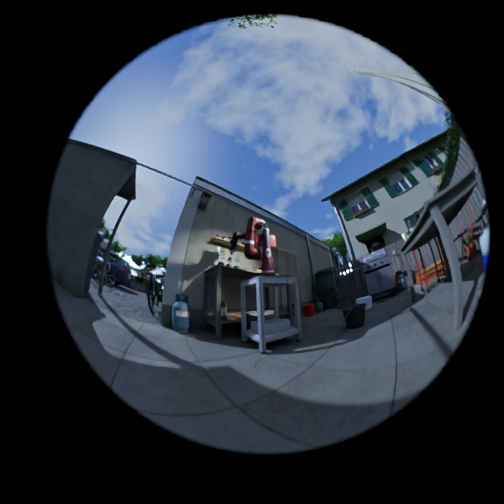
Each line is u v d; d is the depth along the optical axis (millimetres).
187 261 1575
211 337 1019
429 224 337
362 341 551
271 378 374
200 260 1725
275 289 1464
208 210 2149
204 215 2055
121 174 907
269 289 2333
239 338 1099
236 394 226
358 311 935
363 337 610
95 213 545
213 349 716
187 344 686
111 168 739
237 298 1879
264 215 3209
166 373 217
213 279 1749
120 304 911
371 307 1380
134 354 204
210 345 790
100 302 457
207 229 2005
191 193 1996
